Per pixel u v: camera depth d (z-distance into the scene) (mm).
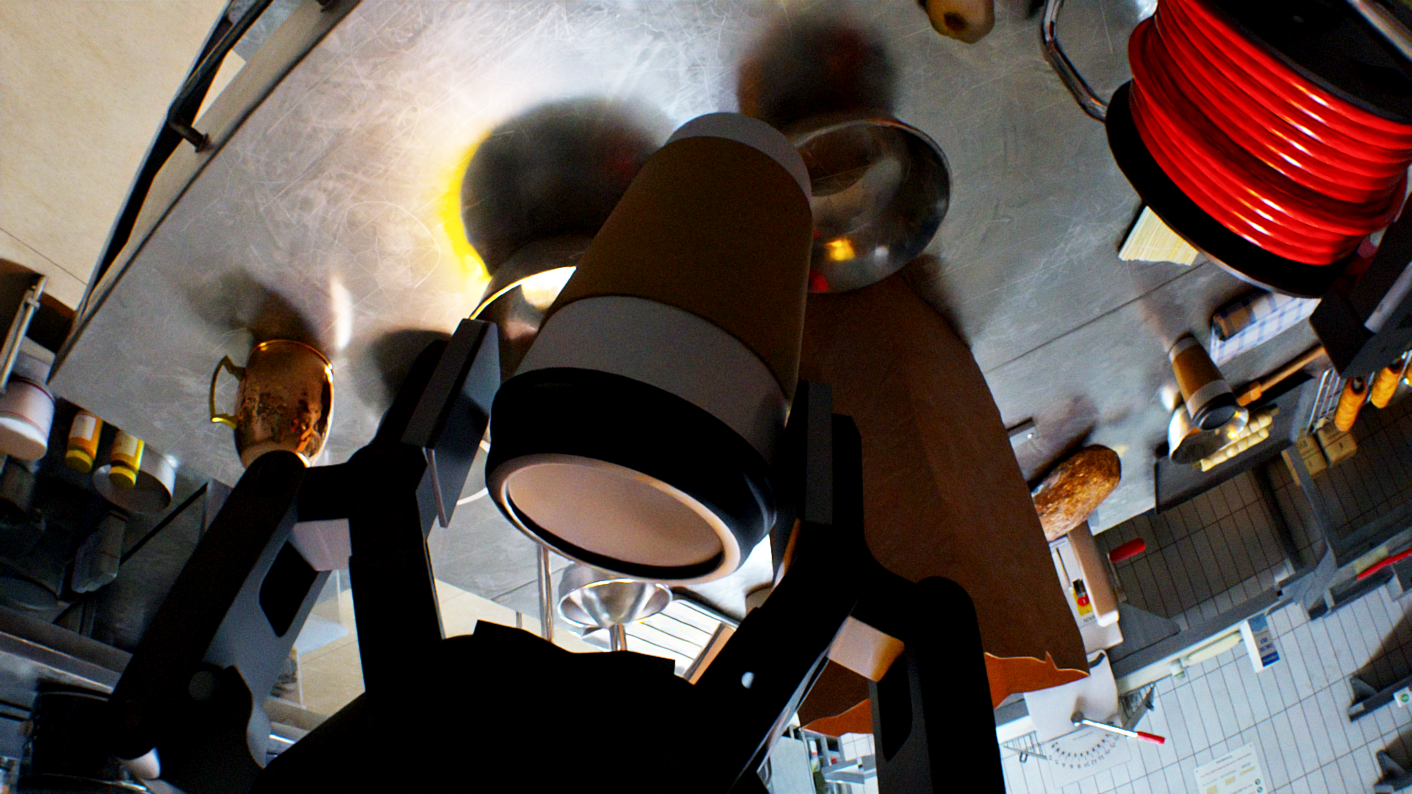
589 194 591
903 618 127
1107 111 455
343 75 466
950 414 639
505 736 102
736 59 518
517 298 655
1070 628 642
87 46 1081
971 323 801
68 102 1150
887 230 622
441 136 523
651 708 108
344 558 133
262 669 117
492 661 109
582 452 141
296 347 646
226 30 966
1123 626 2639
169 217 513
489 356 162
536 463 147
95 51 1094
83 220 1367
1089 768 2446
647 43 497
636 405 142
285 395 613
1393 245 298
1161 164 399
